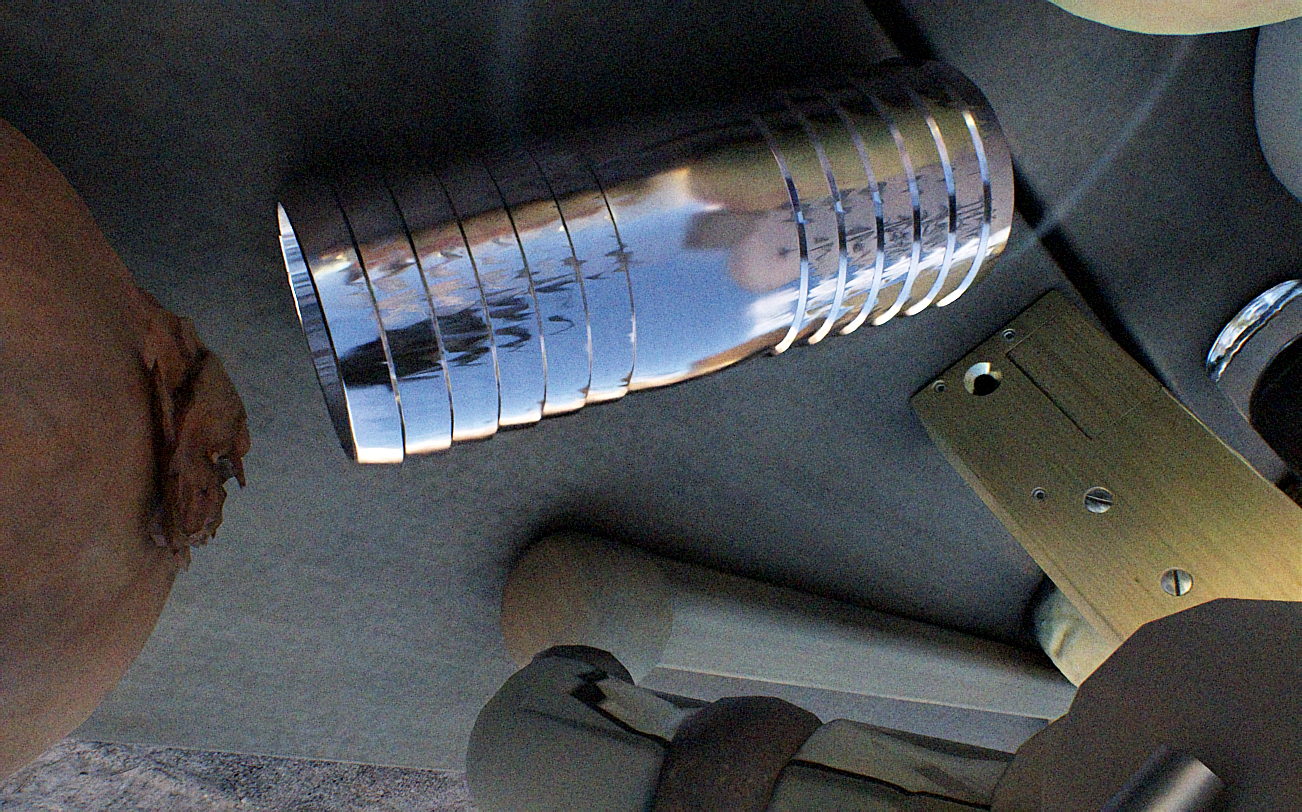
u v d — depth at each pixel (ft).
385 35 0.465
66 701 0.320
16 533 0.278
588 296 0.448
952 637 1.144
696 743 0.211
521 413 0.468
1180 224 0.854
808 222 0.480
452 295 0.425
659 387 0.507
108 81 0.428
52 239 0.309
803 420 0.805
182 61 0.435
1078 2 0.421
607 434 0.714
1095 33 0.662
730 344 0.493
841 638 0.952
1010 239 0.767
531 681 0.242
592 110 0.538
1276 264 0.972
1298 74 0.706
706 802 0.203
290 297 0.533
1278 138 0.774
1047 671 1.317
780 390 0.767
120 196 0.461
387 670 0.785
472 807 6.126
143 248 0.482
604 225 0.447
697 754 0.209
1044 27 0.639
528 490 0.717
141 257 0.484
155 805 4.756
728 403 0.750
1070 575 0.732
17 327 0.283
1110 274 0.858
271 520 0.630
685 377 0.504
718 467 0.797
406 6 0.460
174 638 0.662
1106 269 0.850
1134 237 0.837
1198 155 0.800
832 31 0.571
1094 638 1.181
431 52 0.479
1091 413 0.773
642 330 0.465
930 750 0.204
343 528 0.662
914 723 1.380
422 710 0.842
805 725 0.214
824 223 0.485
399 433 0.439
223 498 0.365
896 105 0.508
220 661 0.695
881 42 0.592
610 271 0.448
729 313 0.478
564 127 0.490
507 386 0.451
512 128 0.524
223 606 0.662
